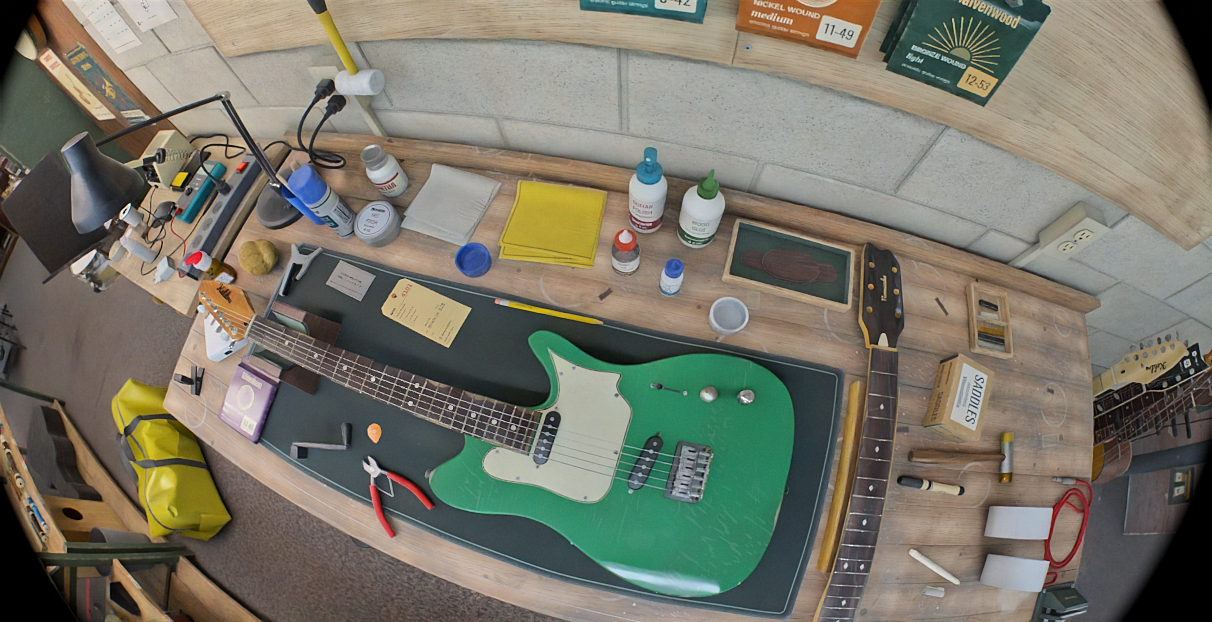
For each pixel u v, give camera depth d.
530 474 0.477
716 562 0.431
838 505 0.468
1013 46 0.221
